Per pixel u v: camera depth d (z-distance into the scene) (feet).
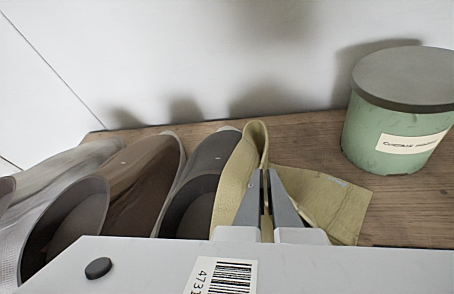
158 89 1.314
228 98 1.298
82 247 0.213
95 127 1.675
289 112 1.320
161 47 1.105
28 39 1.168
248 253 0.186
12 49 1.229
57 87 1.407
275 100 1.265
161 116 1.489
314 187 0.832
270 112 1.339
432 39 0.921
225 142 0.926
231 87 1.235
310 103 1.250
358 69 0.788
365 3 0.855
